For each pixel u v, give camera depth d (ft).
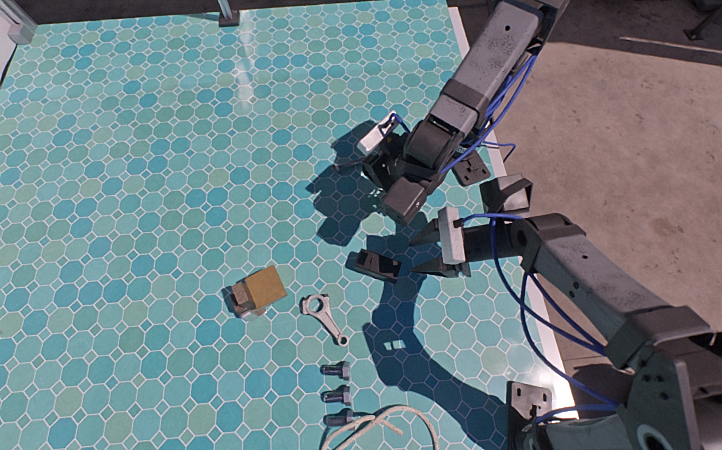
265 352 2.196
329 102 2.955
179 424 2.049
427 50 3.171
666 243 4.942
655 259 4.855
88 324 2.276
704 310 4.582
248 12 3.393
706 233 4.992
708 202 5.178
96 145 2.816
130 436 2.029
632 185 5.302
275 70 3.101
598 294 1.141
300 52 3.181
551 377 2.130
